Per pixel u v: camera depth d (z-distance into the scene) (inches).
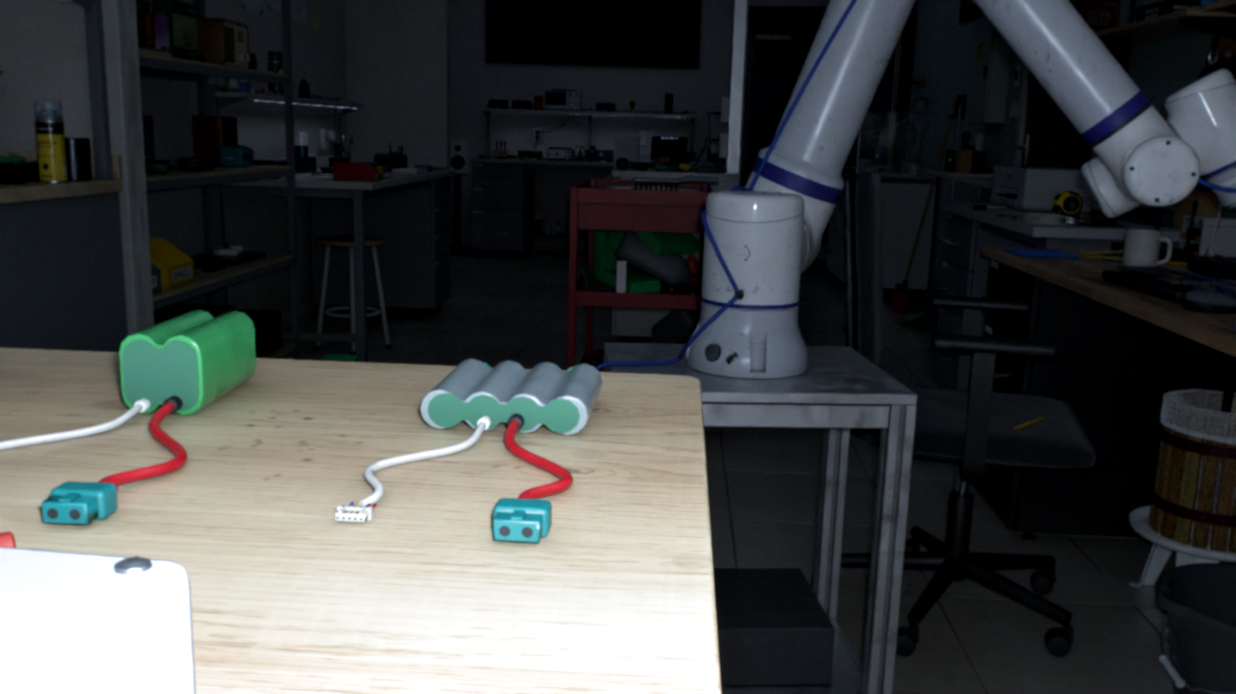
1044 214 133.16
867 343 86.40
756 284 66.88
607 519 14.80
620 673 10.59
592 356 167.18
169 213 168.40
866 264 85.28
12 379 21.63
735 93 196.08
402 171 214.09
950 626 93.63
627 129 365.71
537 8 358.28
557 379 20.60
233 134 170.62
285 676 10.34
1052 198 152.68
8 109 108.00
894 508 66.14
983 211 150.11
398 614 11.73
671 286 148.15
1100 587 102.69
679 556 13.58
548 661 10.79
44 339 96.30
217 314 153.07
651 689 10.31
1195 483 92.29
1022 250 117.81
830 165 72.17
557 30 359.65
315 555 13.26
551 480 16.38
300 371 23.09
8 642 5.70
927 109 292.52
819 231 73.86
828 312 261.14
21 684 5.36
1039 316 108.89
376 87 253.03
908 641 87.13
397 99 253.31
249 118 197.84
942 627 93.24
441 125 253.95
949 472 137.17
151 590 6.49
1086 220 135.92
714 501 123.60
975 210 151.83
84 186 101.04
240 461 16.85
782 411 64.22
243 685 10.15
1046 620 95.26
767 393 63.87
